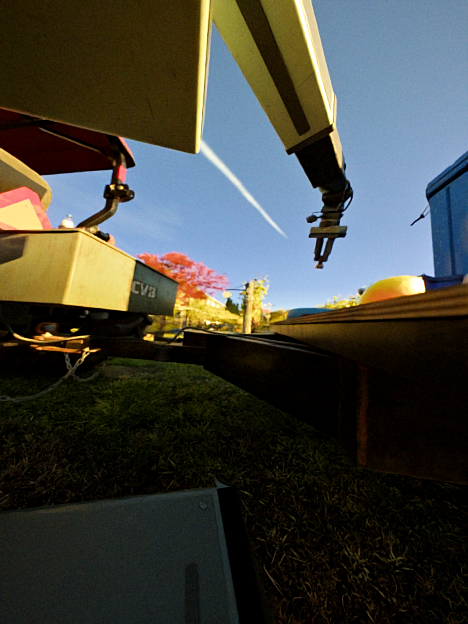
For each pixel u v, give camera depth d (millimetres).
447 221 1062
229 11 235
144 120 259
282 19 239
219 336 583
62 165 1693
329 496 472
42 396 915
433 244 1139
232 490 240
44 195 1116
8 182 957
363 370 226
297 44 259
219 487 243
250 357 448
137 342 694
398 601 288
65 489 447
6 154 924
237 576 158
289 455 599
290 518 406
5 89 232
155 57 196
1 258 498
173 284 1001
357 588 303
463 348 81
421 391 219
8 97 241
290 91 309
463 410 211
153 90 224
